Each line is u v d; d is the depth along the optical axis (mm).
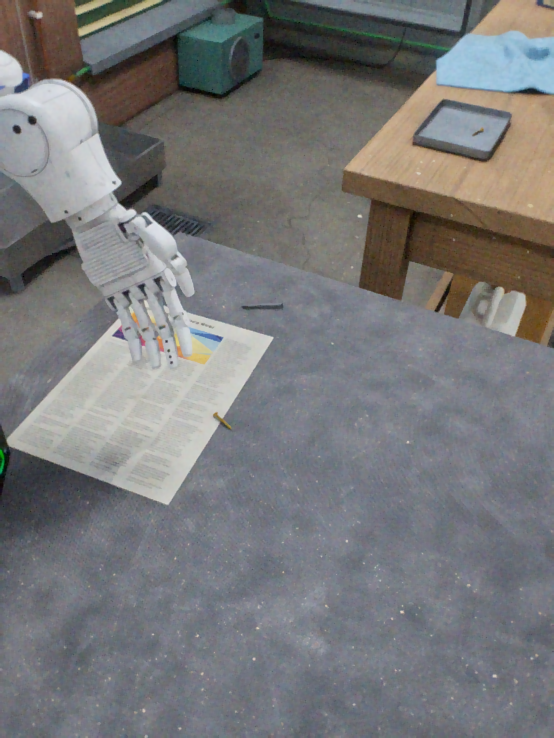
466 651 611
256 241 2561
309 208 2753
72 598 636
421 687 586
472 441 795
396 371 879
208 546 681
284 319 950
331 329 938
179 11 3441
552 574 671
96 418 802
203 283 1006
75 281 2340
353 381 863
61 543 679
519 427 814
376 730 560
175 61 3508
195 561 669
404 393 850
